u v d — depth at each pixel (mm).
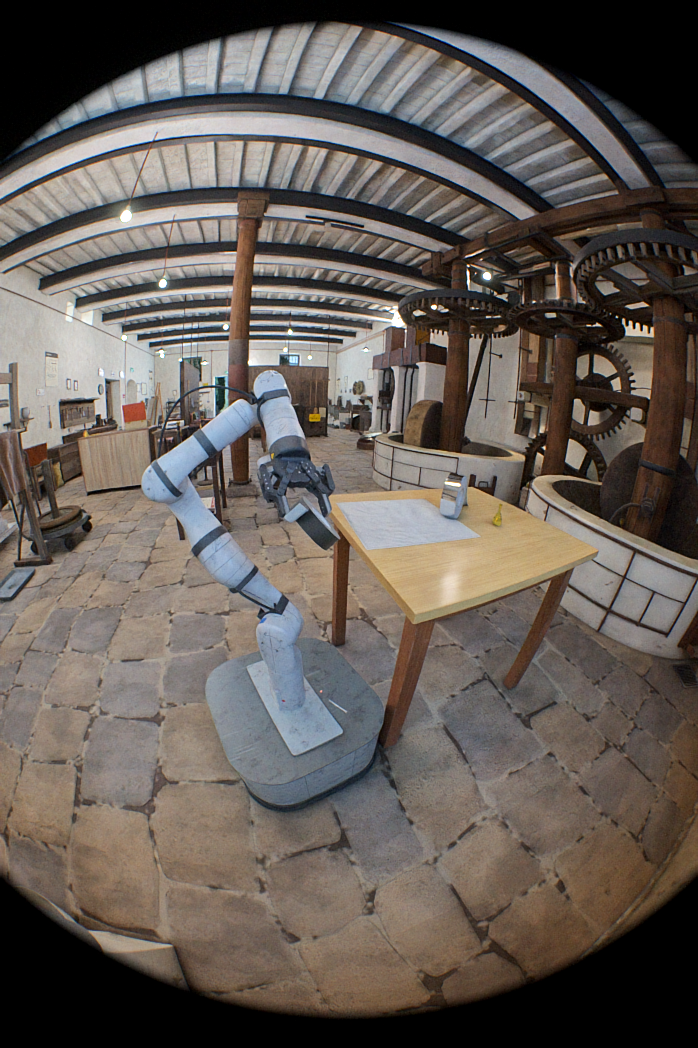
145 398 9502
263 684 792
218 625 1417
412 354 5554
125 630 1251
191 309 5911
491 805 608
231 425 578
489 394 4977
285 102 662
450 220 2701
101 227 1594
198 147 1084
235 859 432
